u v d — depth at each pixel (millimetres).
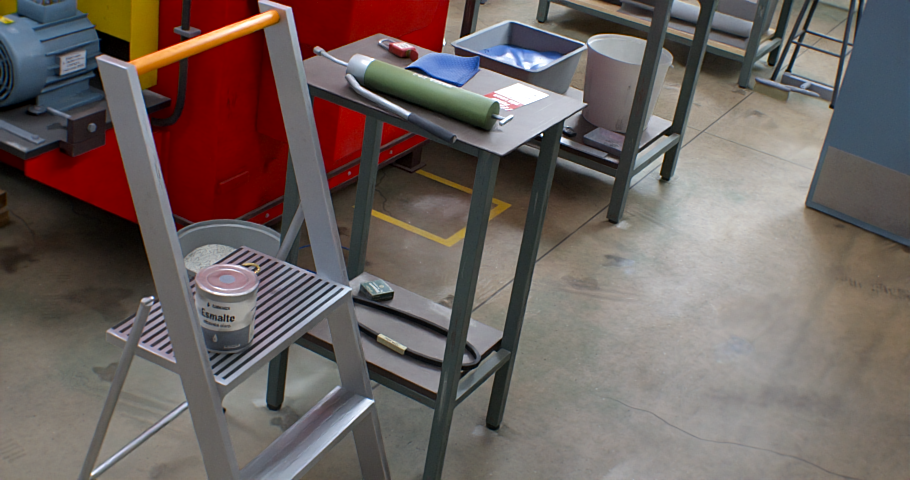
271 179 3150
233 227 2873
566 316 3202
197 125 2896
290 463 2144
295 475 2121
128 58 2931
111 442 2464
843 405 3017
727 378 3049
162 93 2919
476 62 2430
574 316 3208
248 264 2282
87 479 2141
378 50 2463
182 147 2947
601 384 2939
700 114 4743
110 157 2813
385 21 2786
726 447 2782
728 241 3760
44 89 2720
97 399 2582
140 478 2381
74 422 2500
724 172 4253
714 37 5123
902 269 3776
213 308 1974
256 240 2881
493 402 2677
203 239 2854
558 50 4152
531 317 3170
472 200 2186
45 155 2620
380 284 2690
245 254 2321
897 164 3852
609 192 3948
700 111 4774
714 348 3171
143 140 1798
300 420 2259
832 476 2741
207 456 1995
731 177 4222
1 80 2633
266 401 2646
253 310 2018
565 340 3094
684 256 3621
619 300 3322
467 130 2159
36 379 2608
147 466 2416
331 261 2271
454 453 2612
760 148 4517
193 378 1940
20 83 2618
